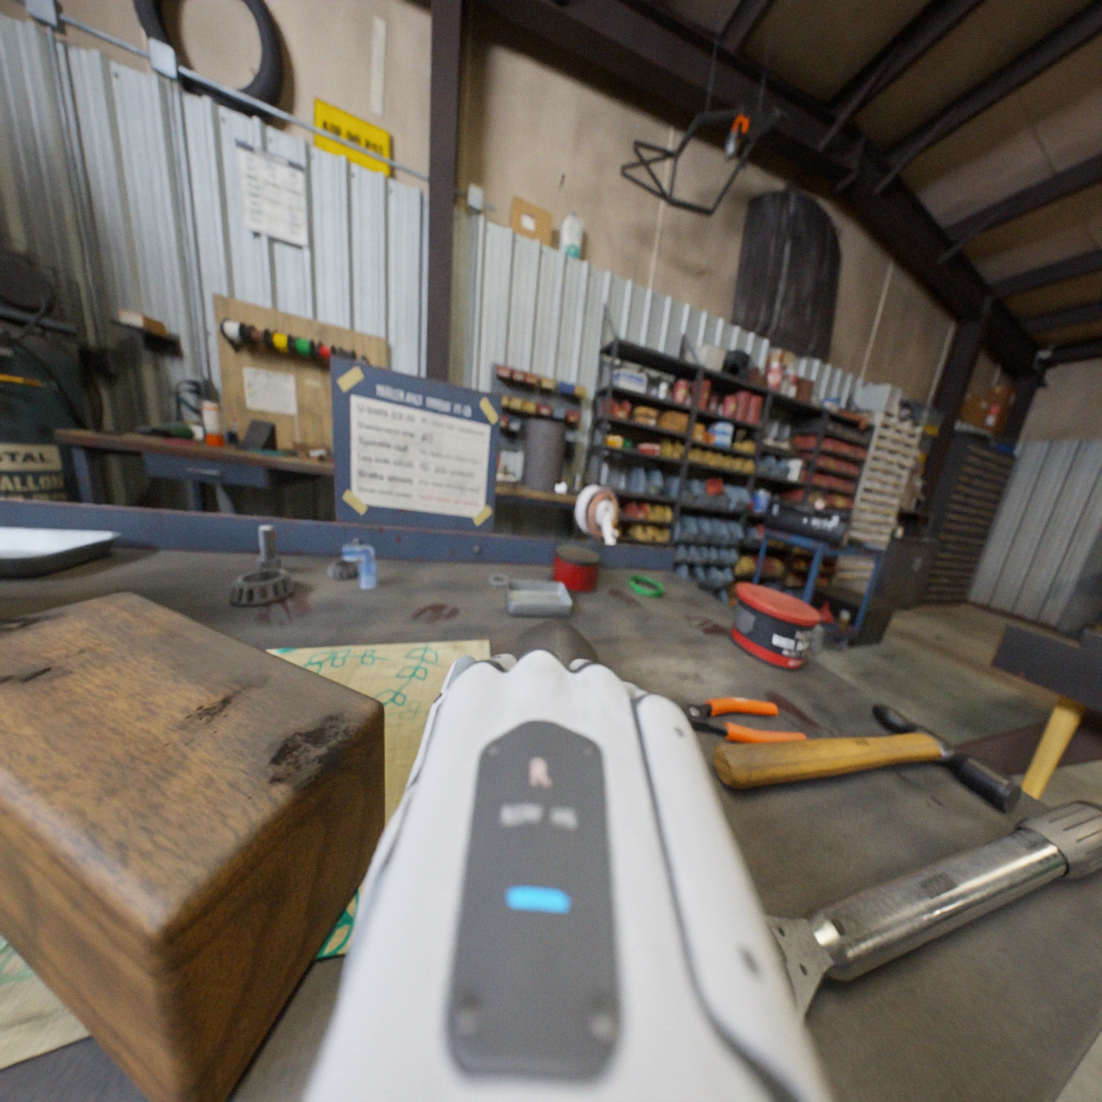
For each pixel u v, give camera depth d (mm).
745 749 258
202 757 121
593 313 2372
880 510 3507
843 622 2579
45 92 1373
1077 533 4221
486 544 651
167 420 1735
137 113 1482
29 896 105
